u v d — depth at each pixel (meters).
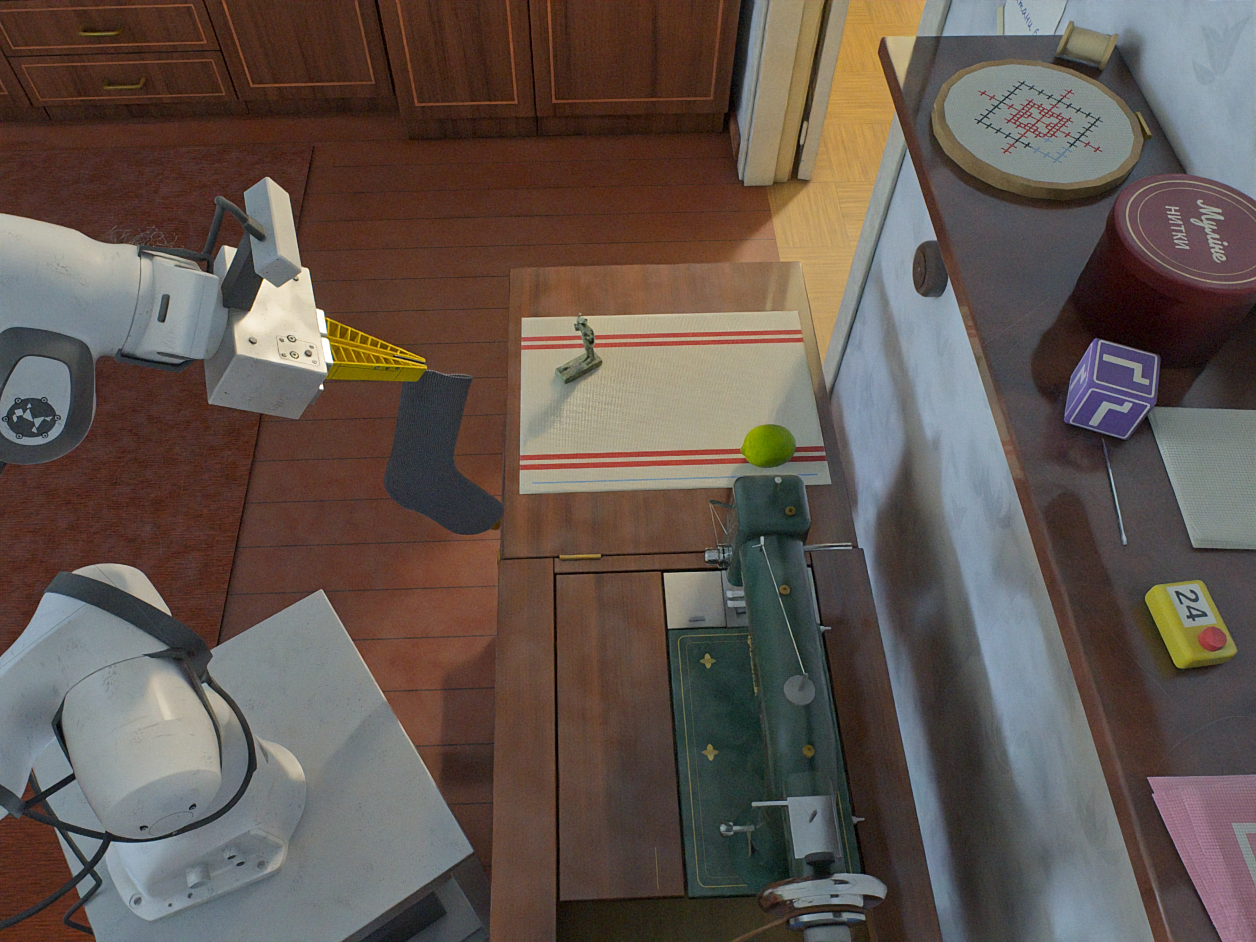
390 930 1.386
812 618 0.944
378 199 2.684
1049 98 0.775
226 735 0.915
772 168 2.673
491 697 1.910
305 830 1.117
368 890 1.082
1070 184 0.719
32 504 2.139
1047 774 1.006
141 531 2.103
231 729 0.946
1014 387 0.627
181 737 0.799
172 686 0.825
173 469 2.191
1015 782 1.084
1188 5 0.733
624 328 1.422
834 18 2.326
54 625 0.831
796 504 0.984
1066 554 0.561
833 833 0.815
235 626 1.989
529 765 1.075
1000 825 1.127
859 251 1.588
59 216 2.638
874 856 1.024
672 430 1.323
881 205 1.465
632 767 1.075
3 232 0.686
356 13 2.585
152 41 2.624
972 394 1.174
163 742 0.787
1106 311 0.631
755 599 0.955
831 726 0.888
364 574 2.056
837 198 2.695
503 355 2.383
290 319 0.825
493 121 2.787
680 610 1.176
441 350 2.390
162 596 2.019
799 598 0.944
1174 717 0.508
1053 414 0.615
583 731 1.096
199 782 0.797
